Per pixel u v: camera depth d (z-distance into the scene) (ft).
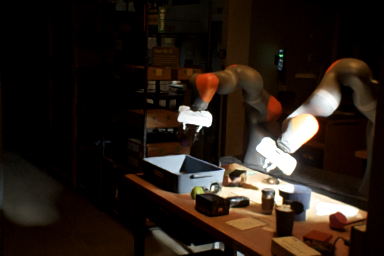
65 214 16.256
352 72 8.708
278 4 20.632
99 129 19.018
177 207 8.061
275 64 20.974
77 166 18.822
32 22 36.223
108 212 16.554
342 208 8.131
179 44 41.568
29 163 22.580
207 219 7.492
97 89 18.757
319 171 11.288
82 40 18.237
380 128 4.918
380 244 5.057
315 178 10.680
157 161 9.831
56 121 21.102
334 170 17.263
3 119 27.032
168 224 8.626
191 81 9.648
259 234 6.988
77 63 18.268
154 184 9.208
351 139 17.427
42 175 20.707
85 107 17.545
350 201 9.568
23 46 36.262
